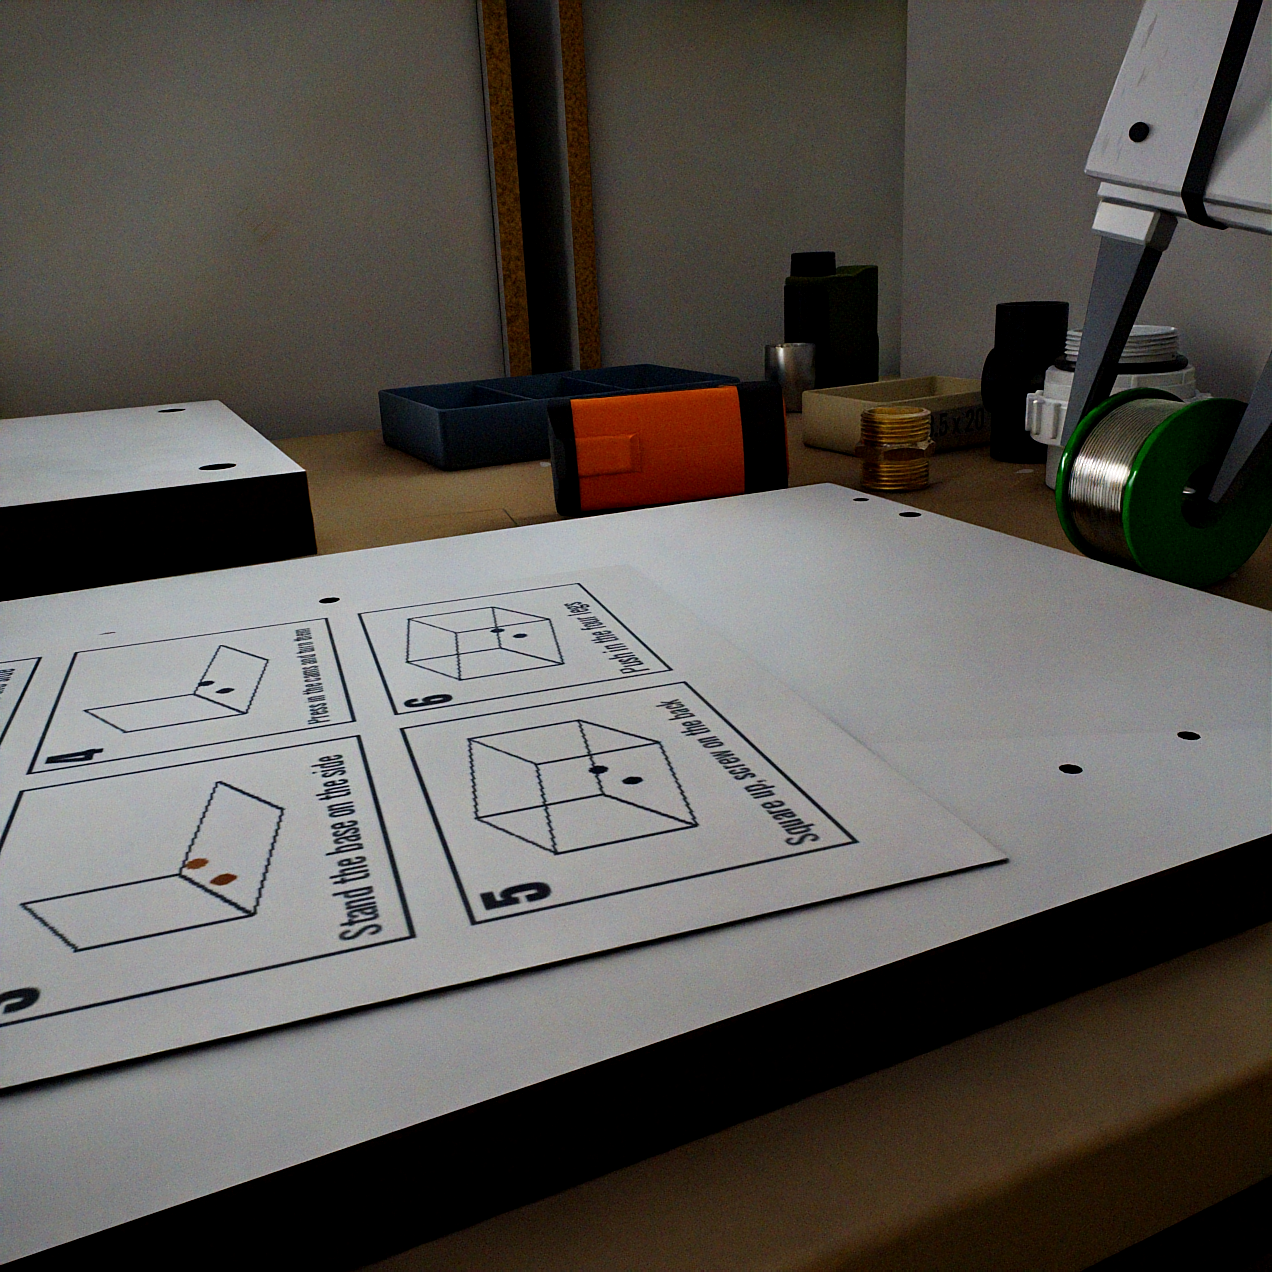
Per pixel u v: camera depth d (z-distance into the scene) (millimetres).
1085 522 409
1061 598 337
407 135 842
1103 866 197
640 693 279
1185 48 371
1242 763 231
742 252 975
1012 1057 180
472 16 840
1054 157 686
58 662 321
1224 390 607
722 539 420
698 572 380
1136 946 196
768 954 177
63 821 228
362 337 864
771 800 223
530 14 904
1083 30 652
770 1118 169
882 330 1051
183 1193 137
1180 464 382
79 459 541
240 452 540
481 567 398
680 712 266
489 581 381
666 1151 164
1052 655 293
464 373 902
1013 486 566
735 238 969
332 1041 162
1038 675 281
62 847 217
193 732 268
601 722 263
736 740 250
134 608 369
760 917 187
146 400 814
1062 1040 183
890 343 1058
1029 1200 160
